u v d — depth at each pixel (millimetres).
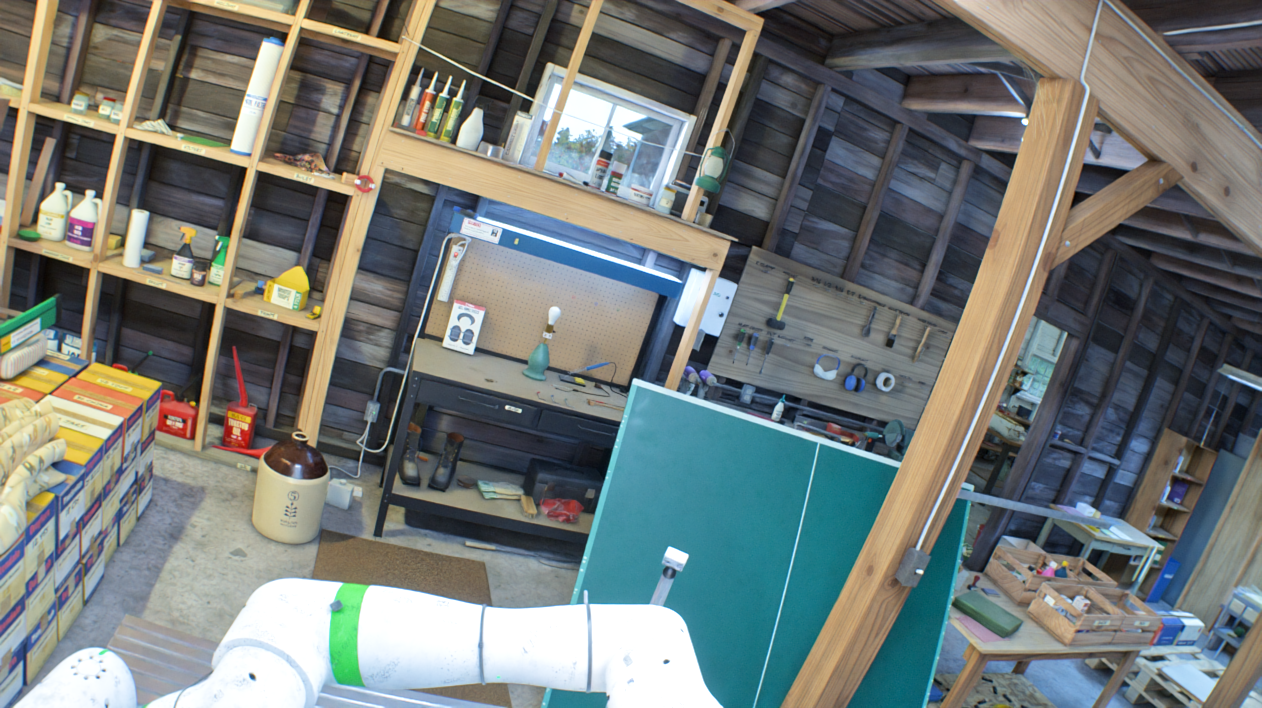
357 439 4190
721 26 3915
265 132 3079
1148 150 1950
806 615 2685
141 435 2605
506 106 3859
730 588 2650
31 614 1687
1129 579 6578
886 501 2129
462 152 3360
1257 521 5805
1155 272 5379
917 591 2798
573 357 4044
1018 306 1896
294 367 3969
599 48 3887
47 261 3363
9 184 2756
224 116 3469
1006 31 1685
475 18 3680
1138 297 5510
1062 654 2903
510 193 3477
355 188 3280
